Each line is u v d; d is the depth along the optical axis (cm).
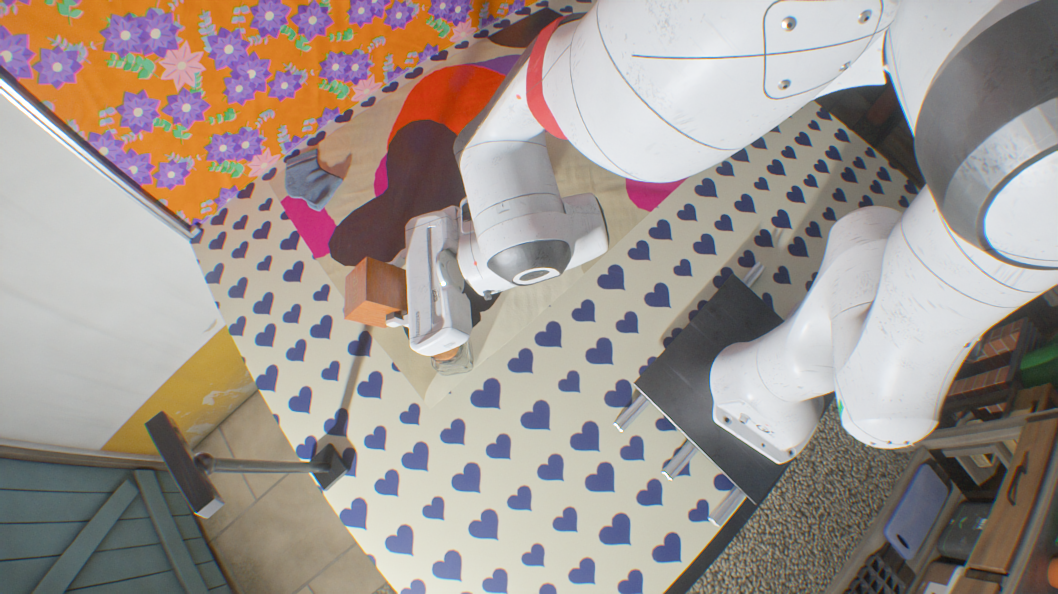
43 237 56.9
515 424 66.8
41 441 79.7
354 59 85.1
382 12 80.9
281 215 82.5
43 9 31.7
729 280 73.1
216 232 81.5
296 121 85.3
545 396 68.4
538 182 38.5
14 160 44.2
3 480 62.4
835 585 111.6
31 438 76.0
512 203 37.5
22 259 54.8
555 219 38.7
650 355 70.9
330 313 74.0
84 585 68.6
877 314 28.0
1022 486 69.6
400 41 90.5
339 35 77.6
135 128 56.5
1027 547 57.2
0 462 64.2
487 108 36.3
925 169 11.1
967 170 8.7
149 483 118.2
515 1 105.4
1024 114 6.4
